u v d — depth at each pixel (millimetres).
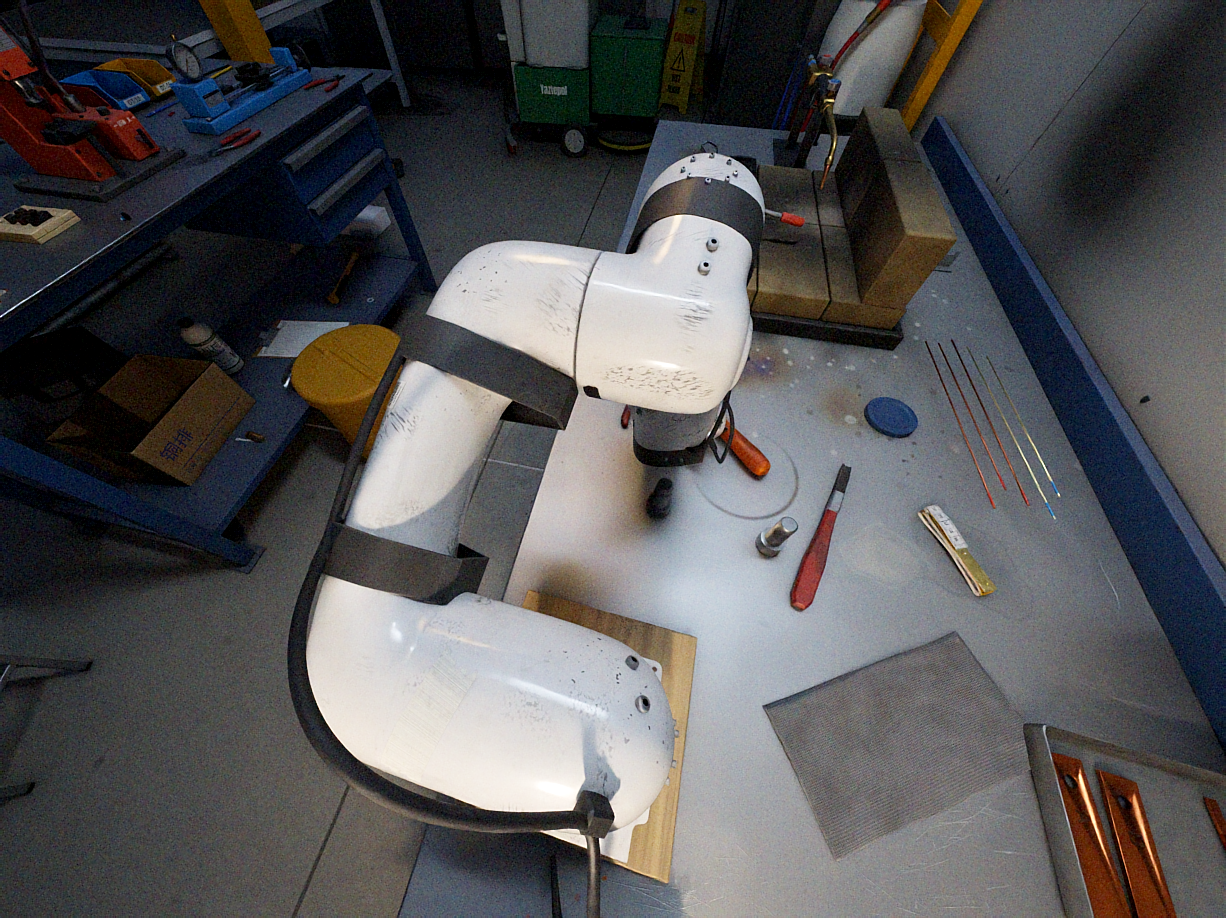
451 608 187
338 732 164
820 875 342
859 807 363
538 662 168
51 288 778
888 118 749
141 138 990
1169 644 438
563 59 2540
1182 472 483
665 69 3268
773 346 684
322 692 165
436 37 3638
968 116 993
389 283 1856
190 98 1089
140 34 1885
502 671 164
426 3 3465
